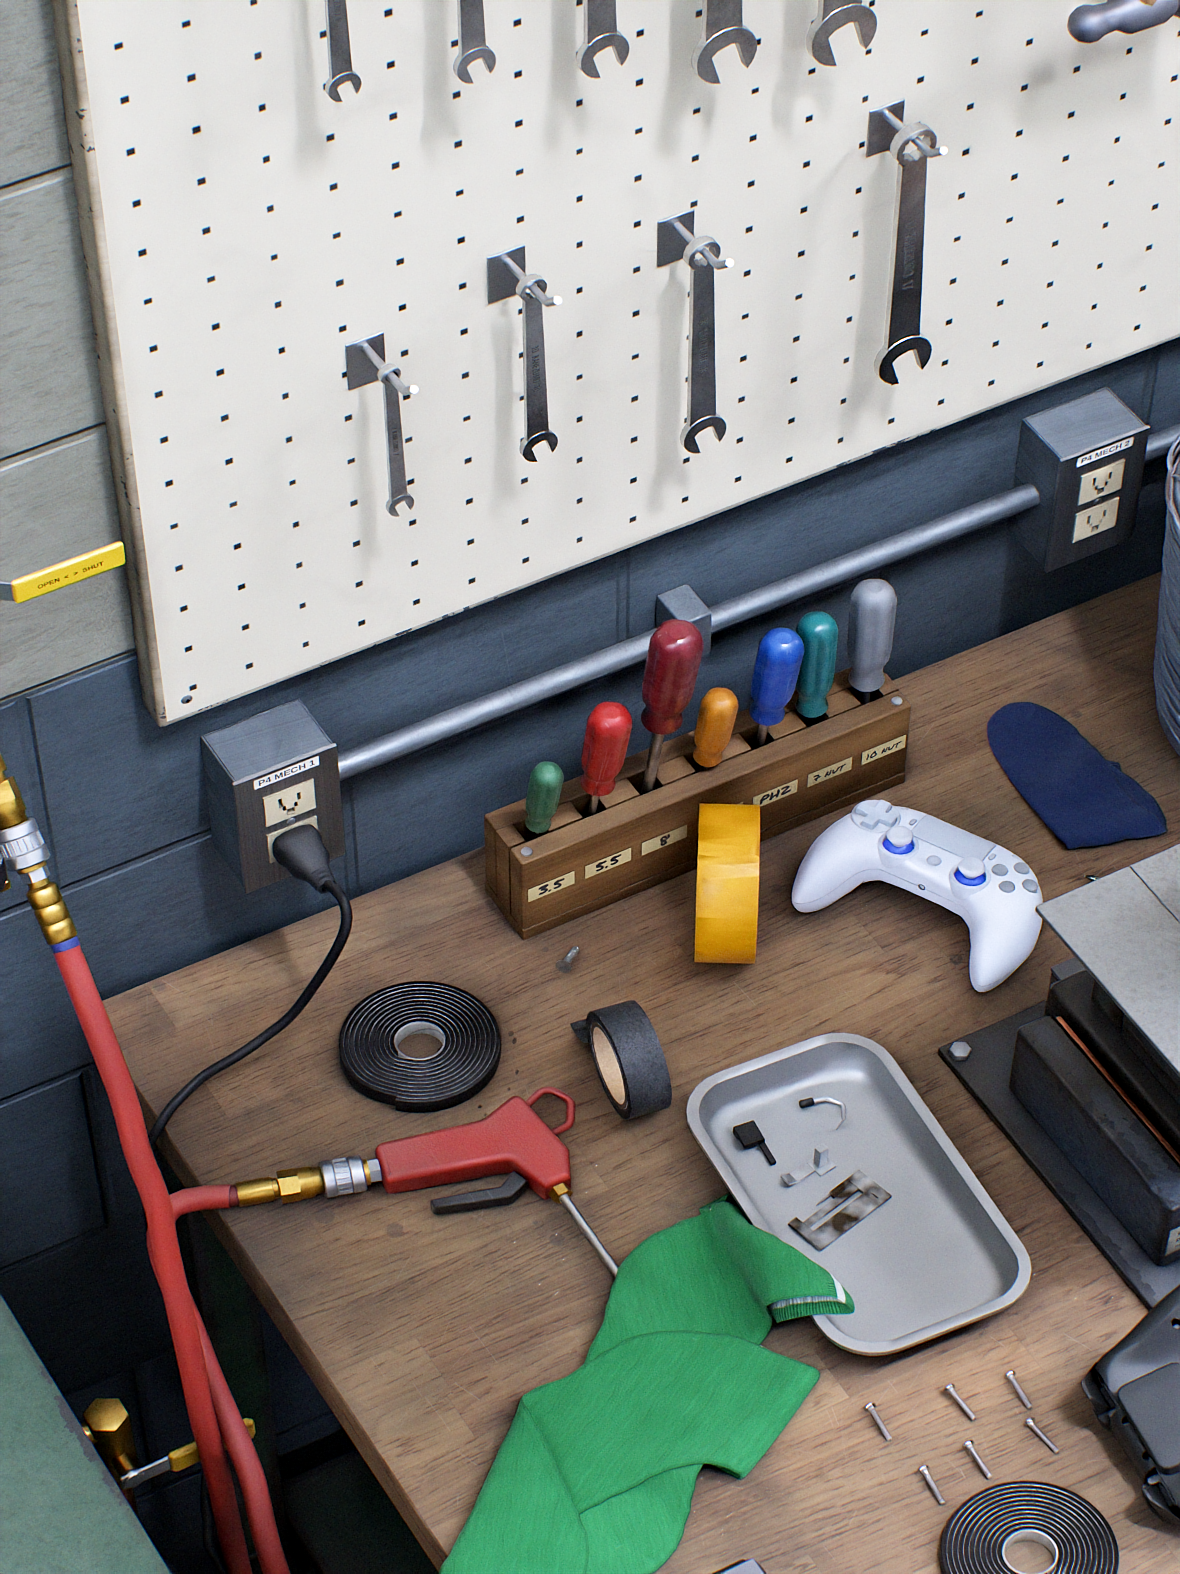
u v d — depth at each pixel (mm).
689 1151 2589
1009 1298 2480
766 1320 2495
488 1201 2545
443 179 2239
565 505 2506
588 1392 2464
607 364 2426
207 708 2477
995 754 2809
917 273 2451
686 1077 2627
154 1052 2639
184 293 2204
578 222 2321
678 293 2411
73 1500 2390
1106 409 2732
